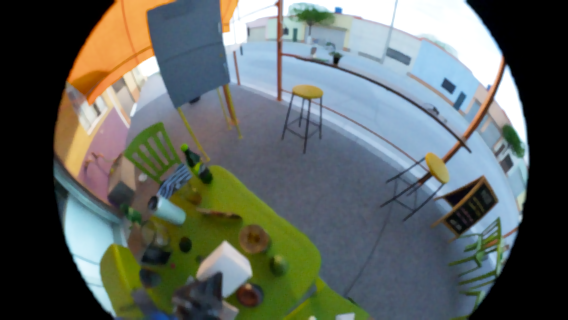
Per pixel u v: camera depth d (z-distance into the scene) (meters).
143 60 0.976
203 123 1.964
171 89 0.719
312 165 1.511
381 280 0.742
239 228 0.438
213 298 0.134
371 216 1.145
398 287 0.654
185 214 0.442
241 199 0.510
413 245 0.896
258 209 0.491
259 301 0.246
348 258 0.913
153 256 0.281
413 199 1.236
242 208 0.487
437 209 1.110
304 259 0.384
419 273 0.680
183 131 1.845
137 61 0.886
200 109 2.268
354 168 1.506
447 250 0.722
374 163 1.566
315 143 1.730
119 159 1.025
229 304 0.257
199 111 2.220
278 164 1.501
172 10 0.288
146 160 0.639
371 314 0.537
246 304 0.233
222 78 1.031
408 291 0.590
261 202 0.509
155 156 0.697
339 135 1.858
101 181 0.615
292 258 0.385
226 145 1.656
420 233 0.963
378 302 0.605
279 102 2.376
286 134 1.815
